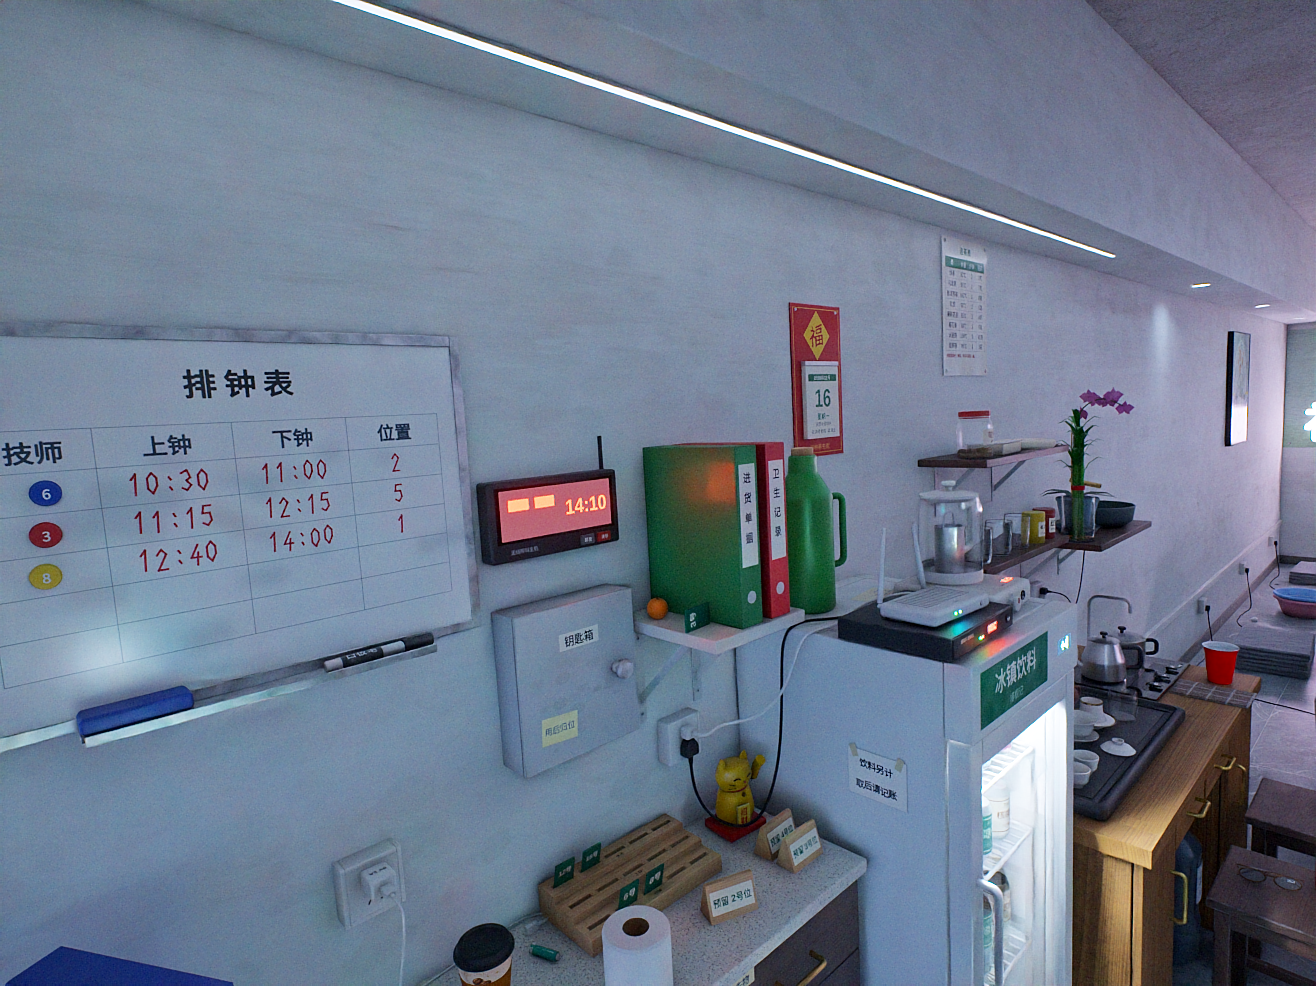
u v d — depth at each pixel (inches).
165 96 33.68
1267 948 86.10
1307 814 83.02
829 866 52.72
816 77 48.06
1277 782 89.97
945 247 84.77
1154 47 92.59
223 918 36.74
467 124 43.89
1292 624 199.55
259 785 37.62
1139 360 139.33
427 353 42.29
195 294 34.81
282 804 38.41
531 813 49.11
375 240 40.47
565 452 49.76
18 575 30.55
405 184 41.48
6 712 30.47
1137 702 86.96
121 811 33.69
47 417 30.97
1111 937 64.29
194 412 34.58
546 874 50.16
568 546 48.53
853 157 58.48
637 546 54.56
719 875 52.39
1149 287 141.80
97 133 32.07
